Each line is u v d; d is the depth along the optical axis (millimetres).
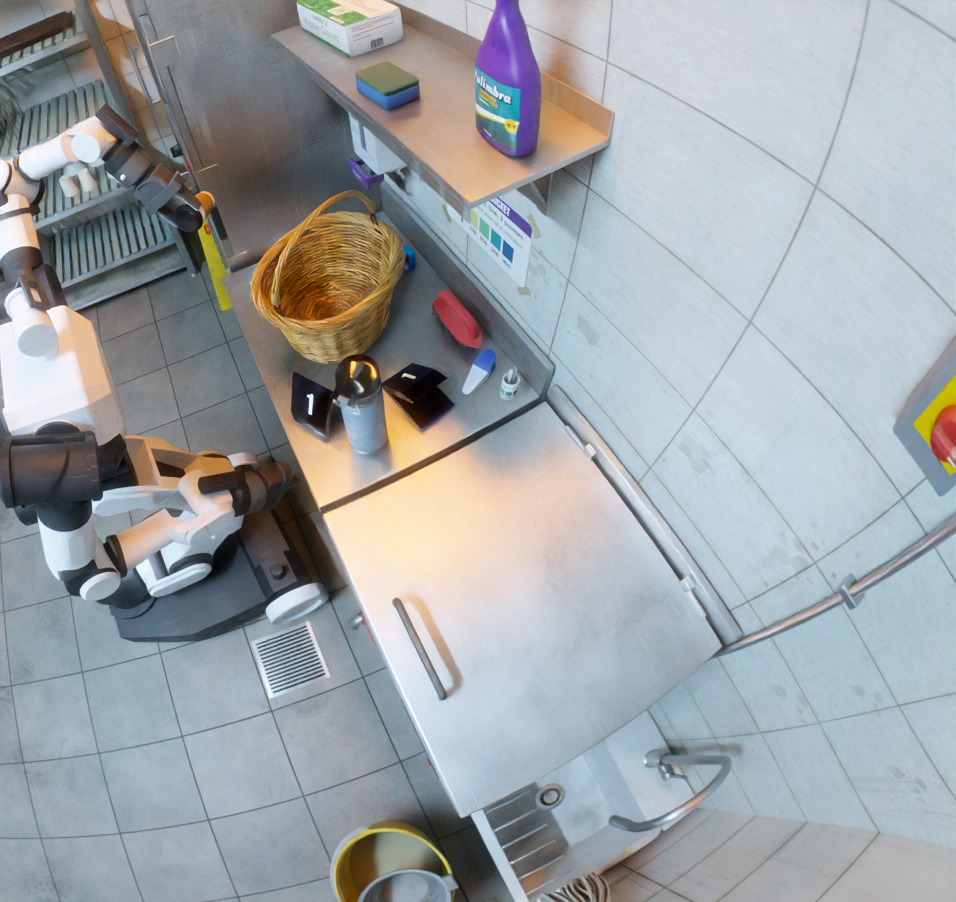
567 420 916
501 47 569
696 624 557
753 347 464
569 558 735
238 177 1363
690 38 436
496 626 693
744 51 376
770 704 376
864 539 279
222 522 949
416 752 1077
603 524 756
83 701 1376
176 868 885
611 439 815
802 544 385
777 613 413
